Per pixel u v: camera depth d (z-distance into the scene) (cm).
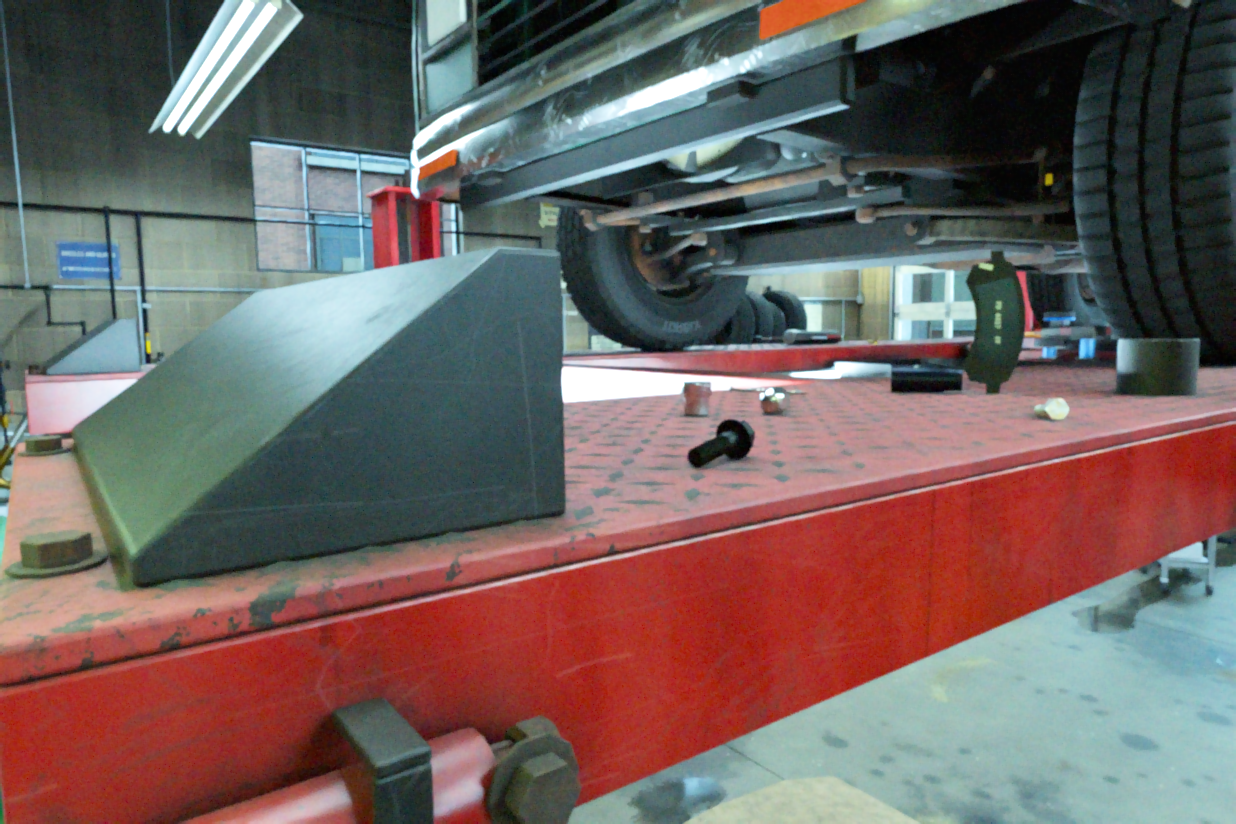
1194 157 118.1
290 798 24.0
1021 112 166.5
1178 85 119.8
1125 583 568.1
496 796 25.9
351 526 29.7
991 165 167.8
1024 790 319.2
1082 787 320.9
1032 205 152.6
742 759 344.1
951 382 92.5
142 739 23.5
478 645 29.8
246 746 25.2
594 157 159.6
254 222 611.0
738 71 119.9
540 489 34.3
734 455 49.5
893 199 163.5
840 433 60.5
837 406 79.7
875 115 144.7
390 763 23.5
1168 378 86.1
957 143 160.1
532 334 33.5
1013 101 165.6
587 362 236.0
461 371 31.8
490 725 30.3
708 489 40.4
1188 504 69.0
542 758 26.5
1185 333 134.7
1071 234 156.4
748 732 38.8
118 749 23.2
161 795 23.9
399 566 28.0
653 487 41.1
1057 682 413.9
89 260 545.2
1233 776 327.7
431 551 29.8
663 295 267.0
